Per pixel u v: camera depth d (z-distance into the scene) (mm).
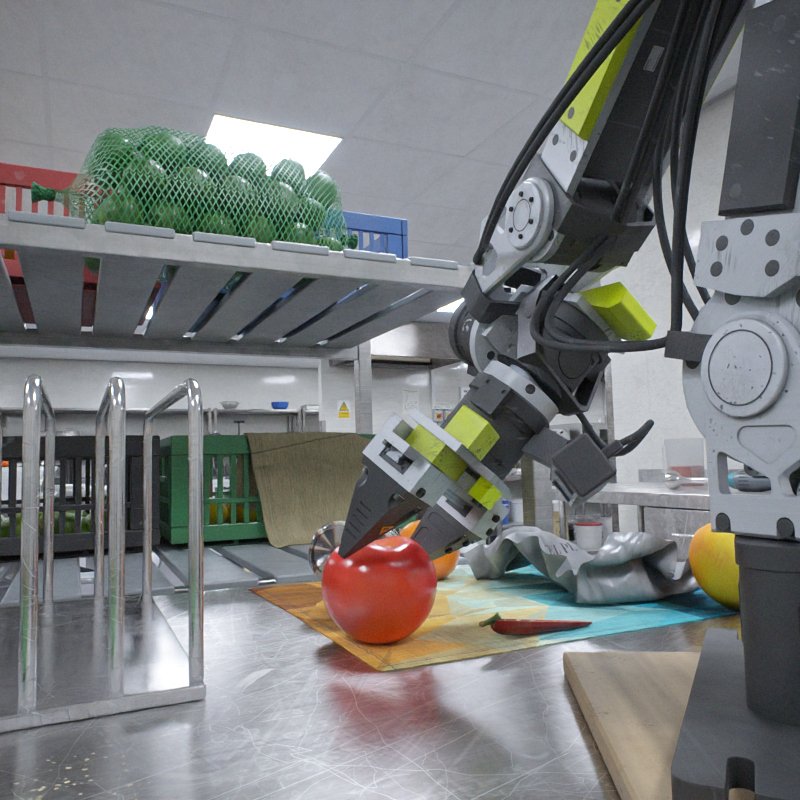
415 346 7078
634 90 382
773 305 282
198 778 270
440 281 879
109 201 753
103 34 2295
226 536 1036
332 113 2852
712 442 302
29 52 2384
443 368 8294
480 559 679
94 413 9064
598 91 379
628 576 559
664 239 383
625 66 369
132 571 816
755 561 264
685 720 260
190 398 379
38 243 685
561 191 414
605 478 394
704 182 2863
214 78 2573
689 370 323
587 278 494
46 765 285
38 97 2672
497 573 664
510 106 2832
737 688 294
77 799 255
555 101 348
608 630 479
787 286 273
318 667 413
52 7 2155
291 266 796
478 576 681
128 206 747
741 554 271
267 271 791
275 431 10108
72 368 9027
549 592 620
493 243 478
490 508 470
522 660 416
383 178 3519
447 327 7259
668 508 2208
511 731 308
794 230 266
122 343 1282
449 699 352
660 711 296
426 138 3098
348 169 3400
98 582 602
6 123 2866
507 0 2176
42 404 454
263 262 782
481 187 3667
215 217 808
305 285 962
